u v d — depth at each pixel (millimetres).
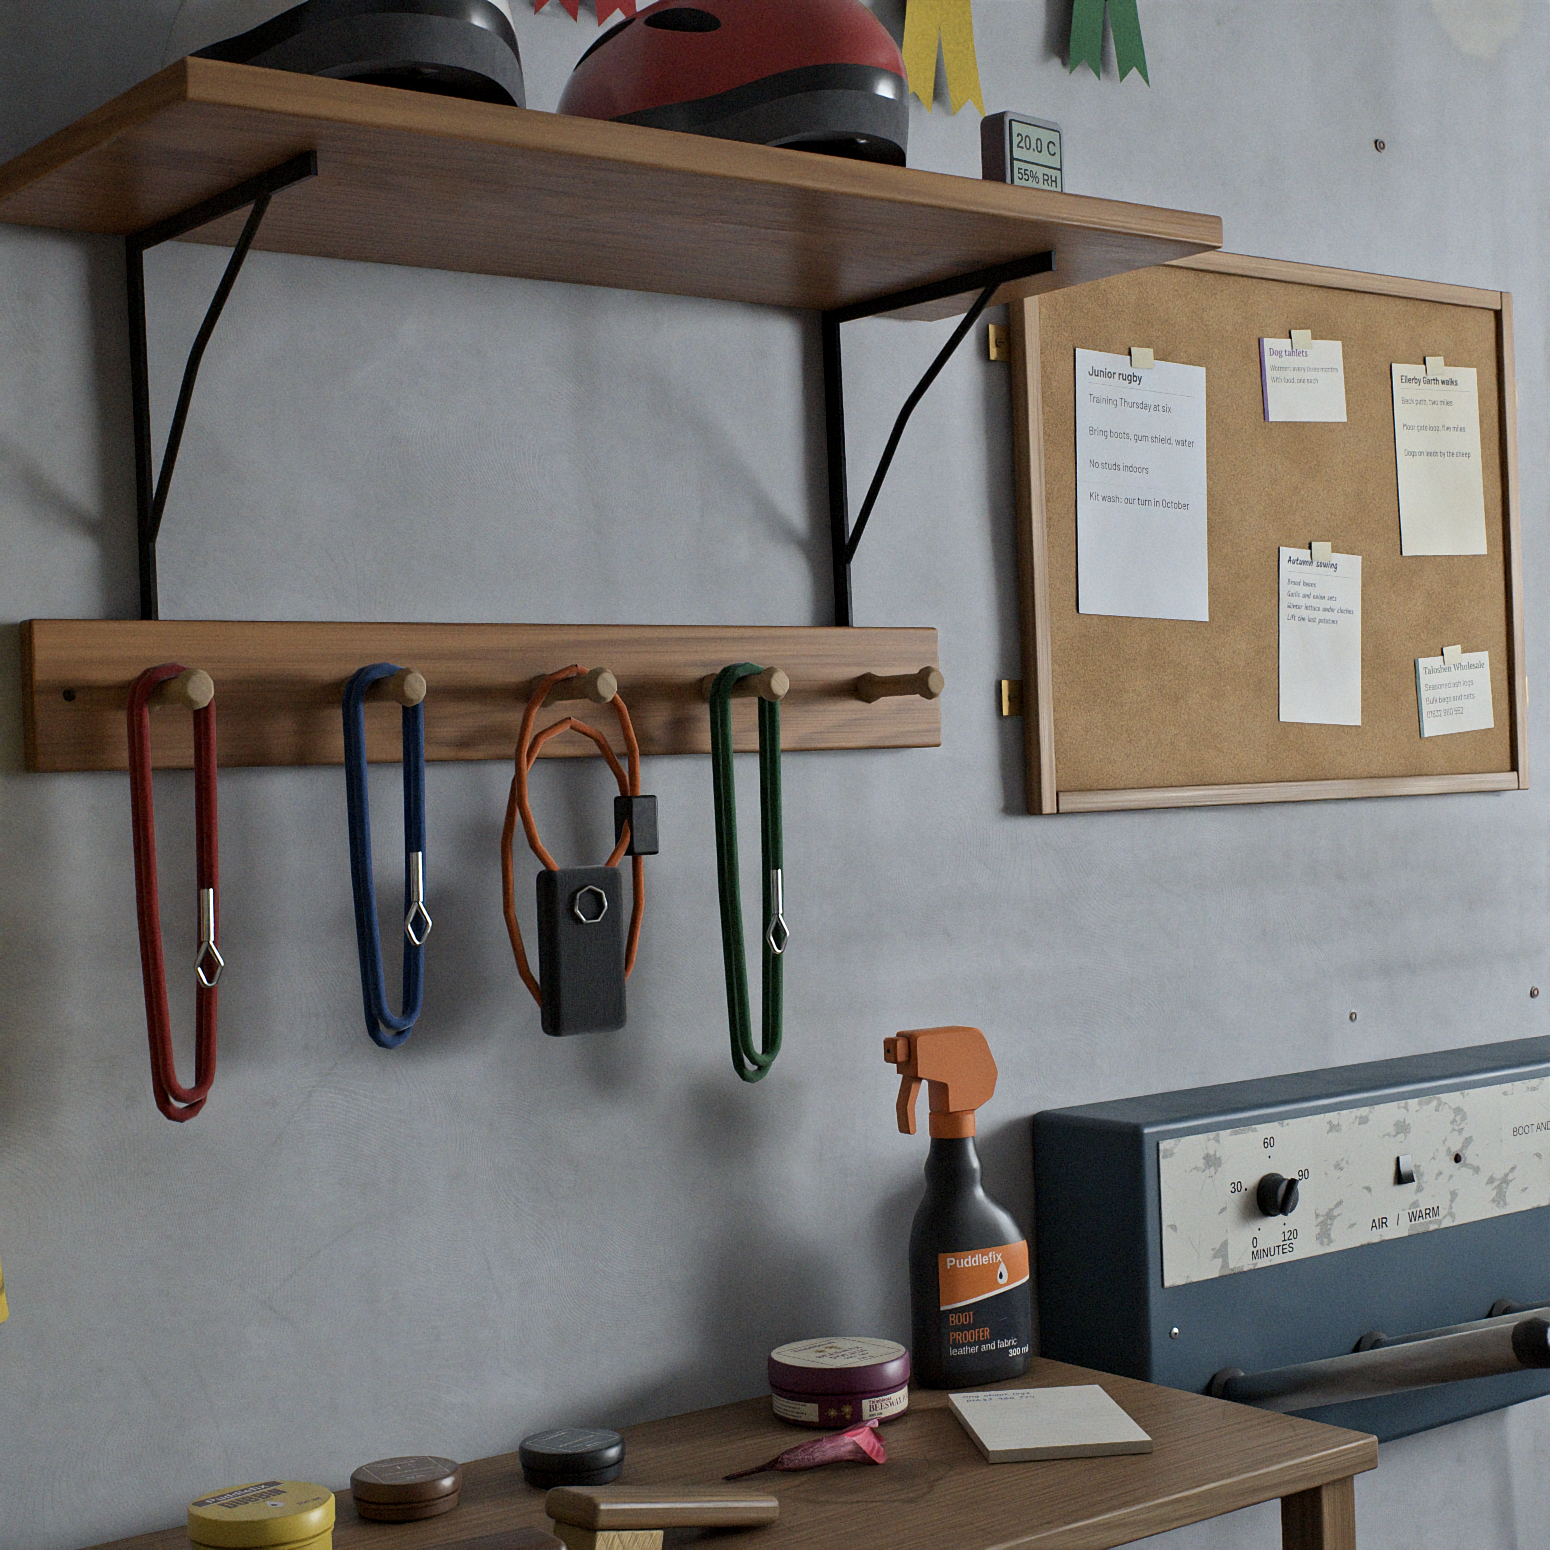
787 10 1498
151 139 1301
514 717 1661
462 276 1672
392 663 1607
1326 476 2171
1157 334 2048
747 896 1804
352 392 1620
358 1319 1609
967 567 1936
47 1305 1485
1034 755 1956
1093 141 2030
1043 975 1974
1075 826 2000
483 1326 1664
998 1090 1945
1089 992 2004
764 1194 1808
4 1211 1470
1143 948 2045
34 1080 1481
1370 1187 2021
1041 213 1575
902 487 1900
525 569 1694
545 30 1712
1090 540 1996
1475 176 2328
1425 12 2286
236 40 1338
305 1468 1582
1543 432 2383
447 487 1659
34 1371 1479
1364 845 2211
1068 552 1982
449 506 1659
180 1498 1530
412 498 1642
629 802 1666
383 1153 1622
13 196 1414
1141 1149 1869
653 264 1661
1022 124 1681
